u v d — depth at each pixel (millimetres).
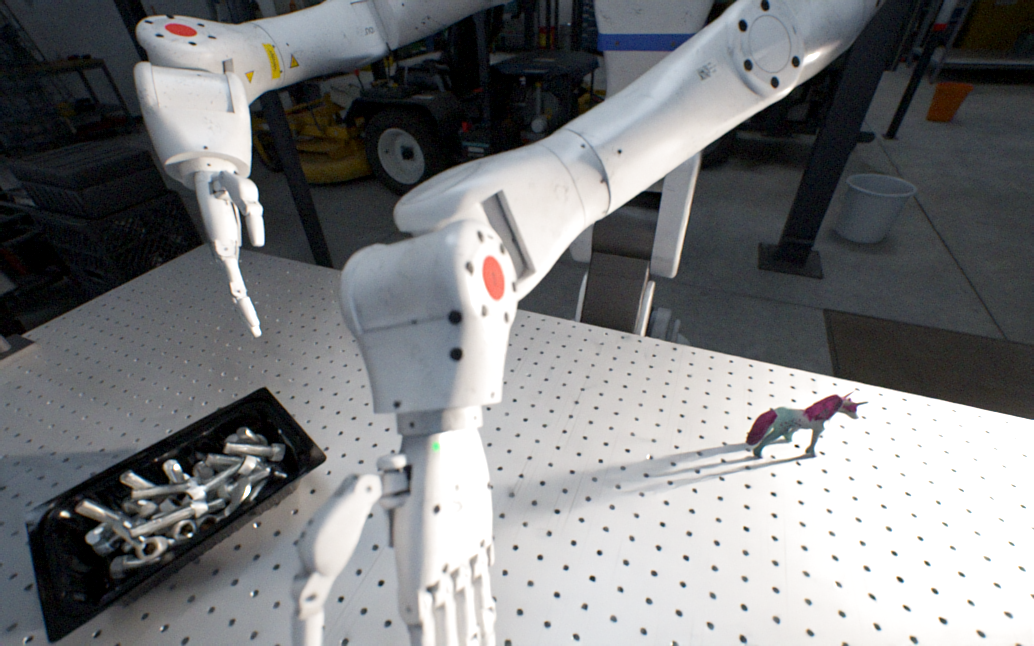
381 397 272
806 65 416
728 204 2821
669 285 2120
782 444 520
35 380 645
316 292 805
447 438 273
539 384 608
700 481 486
